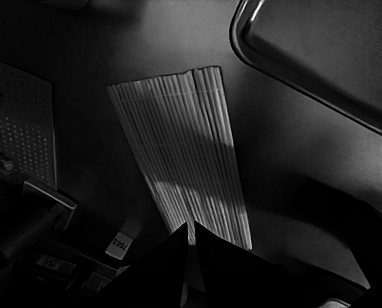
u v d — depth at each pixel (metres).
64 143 0.233
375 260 0.153
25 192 0.272
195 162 0.193
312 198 0.199
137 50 0.167
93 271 1.119
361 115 0.085
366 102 0.148
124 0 0.151
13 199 0.308
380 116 0.148
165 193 0.220
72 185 0.266
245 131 0.181
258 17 0.138
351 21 0.128
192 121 0.174
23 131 0.234
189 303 1.069
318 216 0.208
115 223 0.284
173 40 0.159
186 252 0.116
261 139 0.181
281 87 0.159
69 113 0.211
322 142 0.172
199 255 0.111
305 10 0.131
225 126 0.172
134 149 0.201
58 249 1.077
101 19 0.161
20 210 0.248
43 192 0.264
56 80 0.196
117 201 0.259
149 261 0.077
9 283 1.234
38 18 0.171
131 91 0.172
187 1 0.144
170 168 0.205
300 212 0.210
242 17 0.076
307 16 0.132
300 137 0.173
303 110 0.163
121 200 0.257
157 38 0.160
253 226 0.231
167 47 0.162
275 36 0.141
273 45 0.144
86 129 0.215
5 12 0.174
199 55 0.160
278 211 0.214
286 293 0.064
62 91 0.200
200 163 0.193
